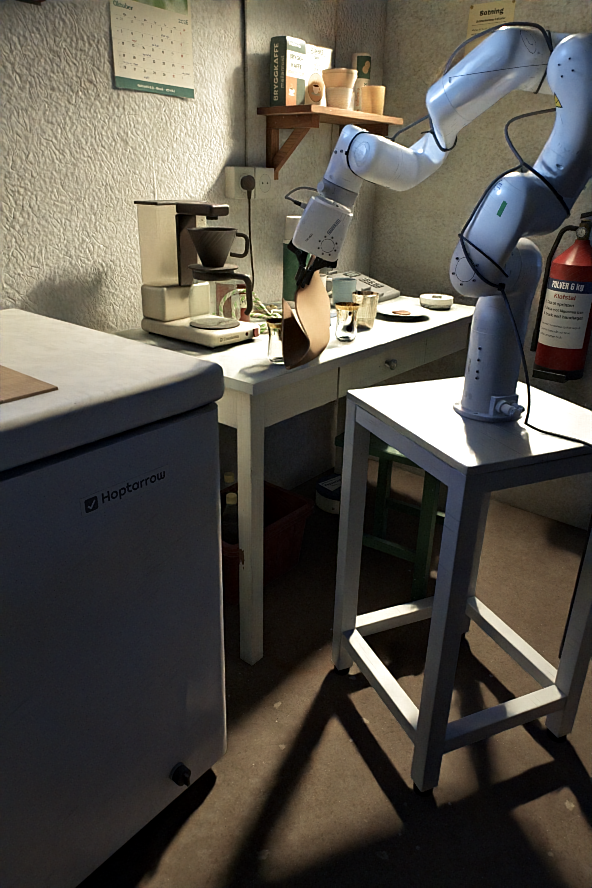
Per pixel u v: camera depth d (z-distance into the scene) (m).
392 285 2.436
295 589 1.867
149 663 1.022
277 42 1.735
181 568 1.021
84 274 1.538
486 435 1.081
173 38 1.552
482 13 1.961
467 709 1.458
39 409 0.761
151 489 0.924
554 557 2.058
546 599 1.850
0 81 1.279
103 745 0.990
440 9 2.037
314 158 2.063
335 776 1.287
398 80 2.191
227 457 2.124
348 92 1.842
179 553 1.007
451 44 2.046
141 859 1.122
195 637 1.096
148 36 1.500
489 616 1.552
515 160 2.023
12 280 1.406
